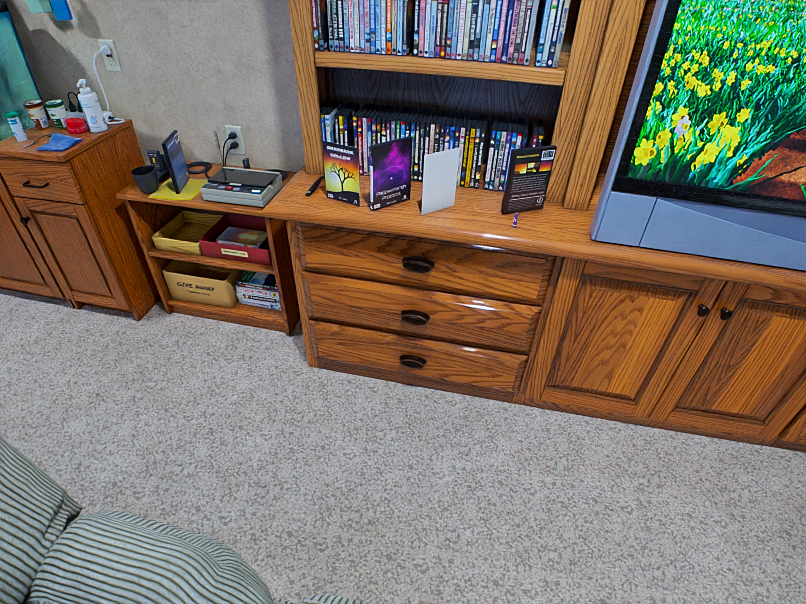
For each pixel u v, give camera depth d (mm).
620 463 1544
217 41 1603
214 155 1899
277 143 1805
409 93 1563
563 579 1262
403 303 1515
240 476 1486
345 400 1732
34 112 1665
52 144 1575
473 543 1338
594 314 1380
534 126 1375
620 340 1419
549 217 1338
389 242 1379
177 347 1921
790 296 1201
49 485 841
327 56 1286
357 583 1249
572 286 1335
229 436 1600
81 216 1684
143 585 705
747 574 1263
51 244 1821
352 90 1598
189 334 1982
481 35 1196
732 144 1018
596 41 1121
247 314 1976
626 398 1579
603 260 1223
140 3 1570
